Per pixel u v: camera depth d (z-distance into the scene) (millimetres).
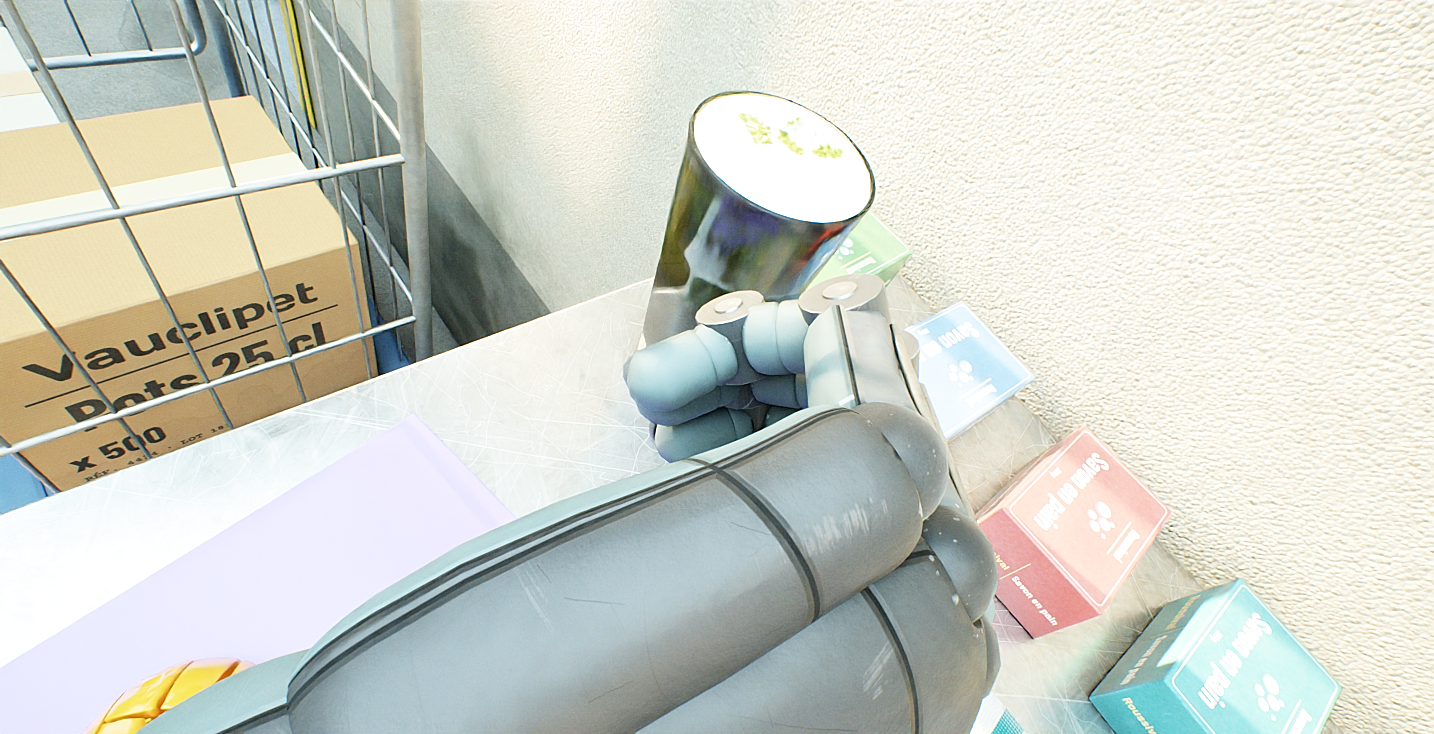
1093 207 359
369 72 680
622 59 609
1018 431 416
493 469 297
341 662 68
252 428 275
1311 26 272
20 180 728
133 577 235
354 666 67
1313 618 354
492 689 66
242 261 756
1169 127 320
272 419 280
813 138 258
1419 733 338
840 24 431
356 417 292
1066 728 313
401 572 253
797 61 466
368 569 250
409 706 65
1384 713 346
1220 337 337
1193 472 372
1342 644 349
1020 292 408
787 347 127
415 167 679
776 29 470
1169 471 382
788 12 457
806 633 82
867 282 124
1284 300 312
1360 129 272
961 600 95
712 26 513
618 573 71
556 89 711
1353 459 315
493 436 306
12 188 720
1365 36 262
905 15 396
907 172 435
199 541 247
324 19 1193
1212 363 344
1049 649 334
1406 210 271
